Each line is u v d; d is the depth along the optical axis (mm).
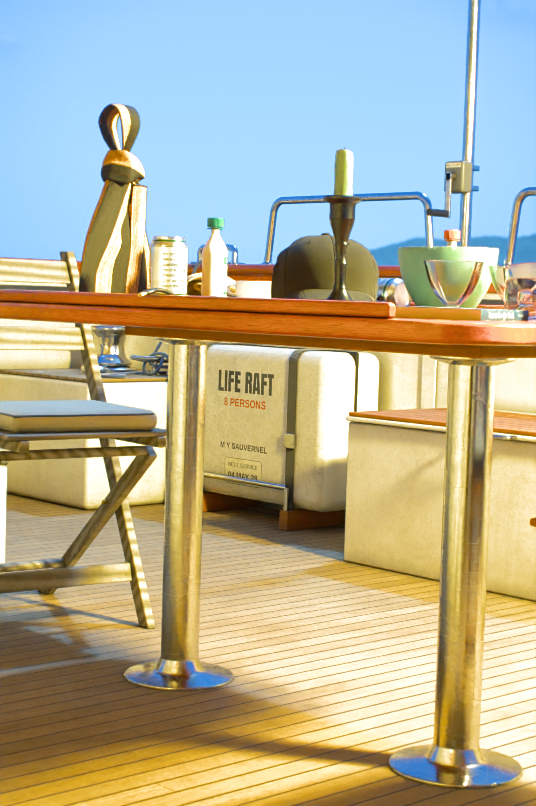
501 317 2197
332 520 5028
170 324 2375
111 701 2792
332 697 2870
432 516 4099
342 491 4854
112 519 5021
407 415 4242
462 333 1990
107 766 2410
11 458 3142
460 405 2386
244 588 3911
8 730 2589
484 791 2346
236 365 5084
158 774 2378
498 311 2185
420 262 2637
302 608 3682
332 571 4194
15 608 3577
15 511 5131
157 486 5394
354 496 4315
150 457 3333
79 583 3365
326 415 4794
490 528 3951
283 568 4217
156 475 5386
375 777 2398
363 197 5127
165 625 2955
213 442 5184
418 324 2002
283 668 3082
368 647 3292
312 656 3193
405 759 2465
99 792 2284
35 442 5403
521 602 3843
